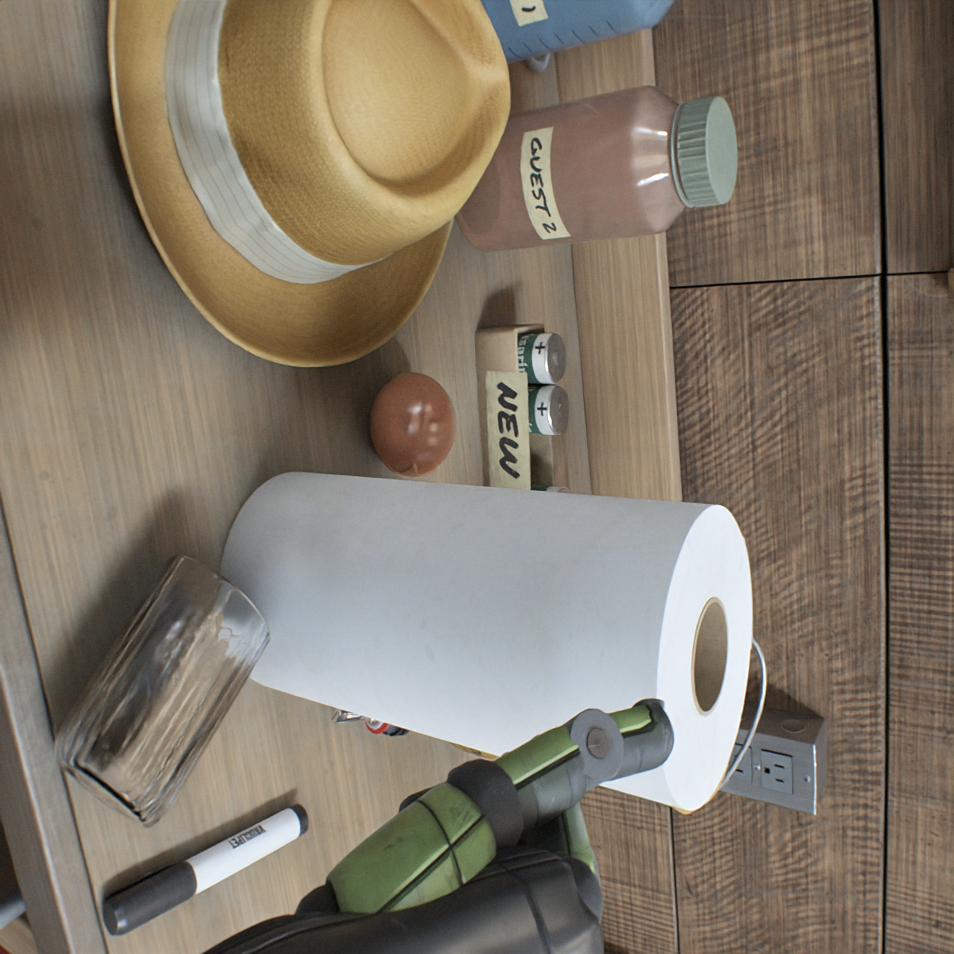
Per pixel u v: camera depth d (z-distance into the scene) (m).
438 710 0.426
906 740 0.775
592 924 0.205
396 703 0.444
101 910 0.453
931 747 0.763
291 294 0.543
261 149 0.445
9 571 0.408
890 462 0.730
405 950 0.183
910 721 0.769
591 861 0.220
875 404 0.725
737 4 0.714
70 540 0.433
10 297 0.404
